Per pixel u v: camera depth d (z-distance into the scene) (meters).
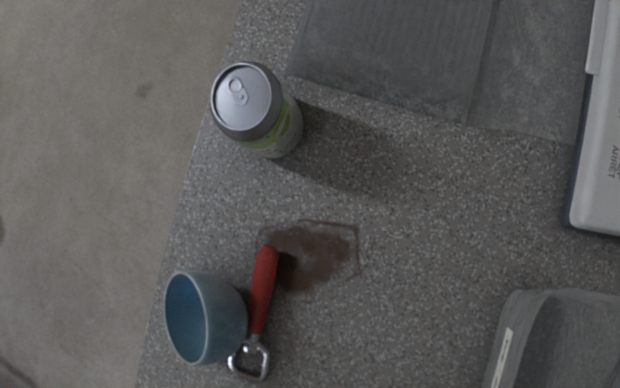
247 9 0.613
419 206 0.539
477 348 0.487
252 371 0.472
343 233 0.528
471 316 0.499
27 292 1.245
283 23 0.608
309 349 0.484
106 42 1.546
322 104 0.576
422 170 0.553
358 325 0.494
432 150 0.560
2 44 1.533
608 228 0.457
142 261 1.317
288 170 0.550
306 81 0.584
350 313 0.499
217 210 0.532
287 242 0.523
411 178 0.549
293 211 0.535
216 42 1.553
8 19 1.566
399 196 0.543
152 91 1.495
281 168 0.551
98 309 1.253
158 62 1.527
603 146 0.480
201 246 0.518
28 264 1.279
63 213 1.349
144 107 1.477
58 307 1.241
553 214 0.536
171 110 1.477
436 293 0.507
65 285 1.269
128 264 1.311
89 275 1.288
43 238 1.315
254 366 0.474
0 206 1.336
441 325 0.496
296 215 0.534
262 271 0.486
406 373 0.477
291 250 0.521
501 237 0.528
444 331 0.493
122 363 1.200
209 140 0.559
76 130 1.443
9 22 1.562
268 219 0.531
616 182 0.468
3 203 1.341
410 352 0.485
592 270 0.514
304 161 0.554
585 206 0.463
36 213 1.341
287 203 0.538
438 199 0.542
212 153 0.554
